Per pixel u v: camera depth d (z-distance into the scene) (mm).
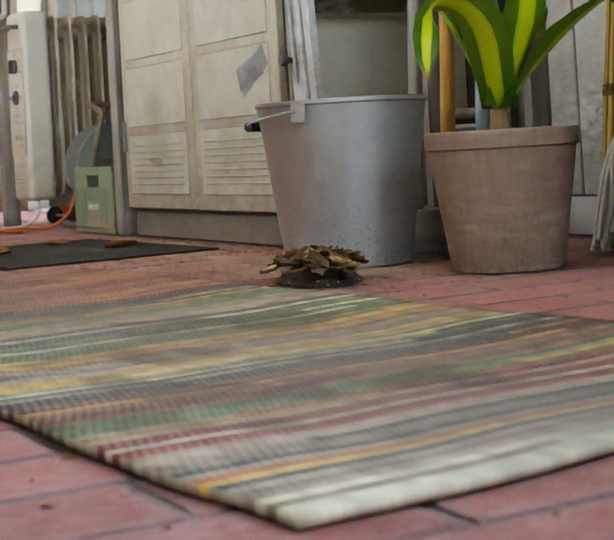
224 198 2893
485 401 1013
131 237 3336
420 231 2399
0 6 4258
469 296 1720
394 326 1436
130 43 3301
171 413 1022
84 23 4157
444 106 2403
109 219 3486
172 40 3086
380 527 720
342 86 2721
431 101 2566
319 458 847
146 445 912
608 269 1951
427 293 1780
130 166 3341
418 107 2215
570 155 1984
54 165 4096
